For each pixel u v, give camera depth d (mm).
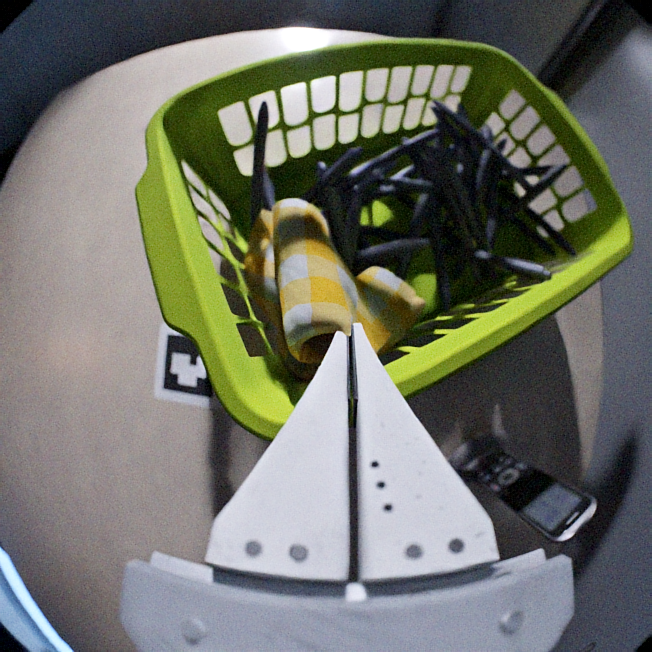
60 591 217
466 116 248
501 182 304
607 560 168
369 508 67
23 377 266
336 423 94
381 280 225
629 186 222
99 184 298
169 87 319
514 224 284
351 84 326
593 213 202
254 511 65
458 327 296
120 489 262
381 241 299
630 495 185
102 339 279
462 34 692
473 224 249
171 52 332
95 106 315
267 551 56
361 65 187
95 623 214
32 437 258
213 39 337
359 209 221
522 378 294
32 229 288
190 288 142
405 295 226
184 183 169
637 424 213
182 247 145
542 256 292
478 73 215
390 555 55
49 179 298
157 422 274
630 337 249
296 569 53
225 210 299
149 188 147
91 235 291
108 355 278
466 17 607
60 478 256
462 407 288
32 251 285
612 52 119
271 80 177
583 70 215
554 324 302
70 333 278
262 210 254
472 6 527
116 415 272
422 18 753
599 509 232
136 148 305
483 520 59
